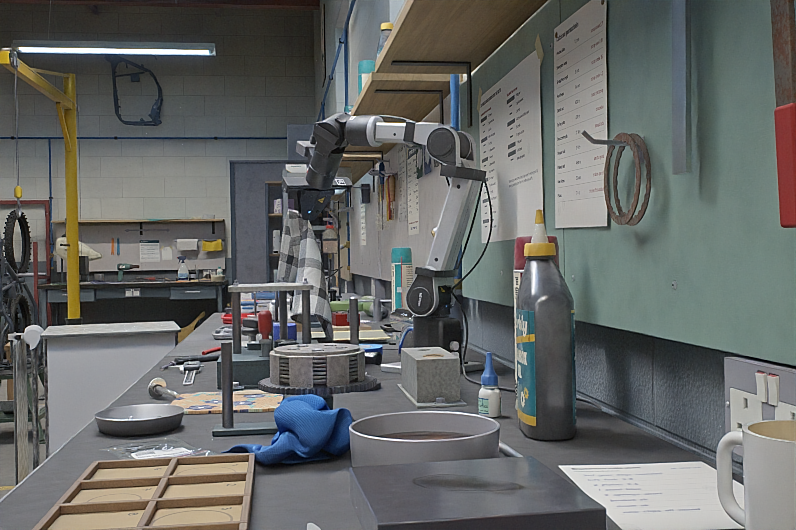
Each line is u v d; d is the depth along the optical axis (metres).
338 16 6.111
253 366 1.451
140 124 9.454
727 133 0.812
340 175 4.008
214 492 0.784
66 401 2.899
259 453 0.879
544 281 1.021
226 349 1.074
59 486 0.839
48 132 9.437
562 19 1.270
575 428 1.013
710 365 0.924
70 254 7.252
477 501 0.658
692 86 0.879
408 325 1.803
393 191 3.017
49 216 9.409
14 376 2.874
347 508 0.749
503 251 1.625
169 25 9.613
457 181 1.573
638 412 1.112
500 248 1.647
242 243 7.889
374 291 3.732
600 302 1.141
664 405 1.036
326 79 7.622
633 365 1.125
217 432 1.060
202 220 9.447
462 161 1.570
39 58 9.421
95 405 2.927
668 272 0.940
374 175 3.498
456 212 1.575
